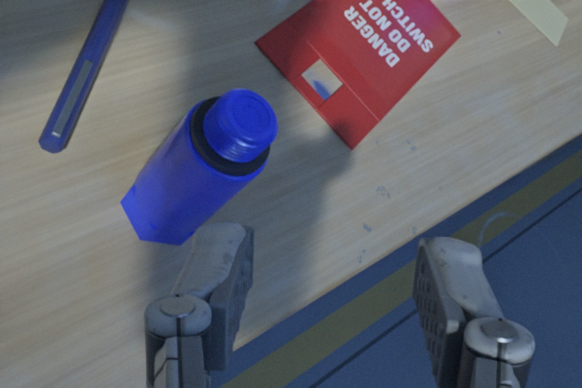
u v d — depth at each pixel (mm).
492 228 1741
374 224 331
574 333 1733
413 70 388
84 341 243
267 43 342
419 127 375
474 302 136
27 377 229
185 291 137
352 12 382
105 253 259
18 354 230
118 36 302
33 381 229
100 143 277
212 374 1224
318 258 307
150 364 130
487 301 138
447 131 385
